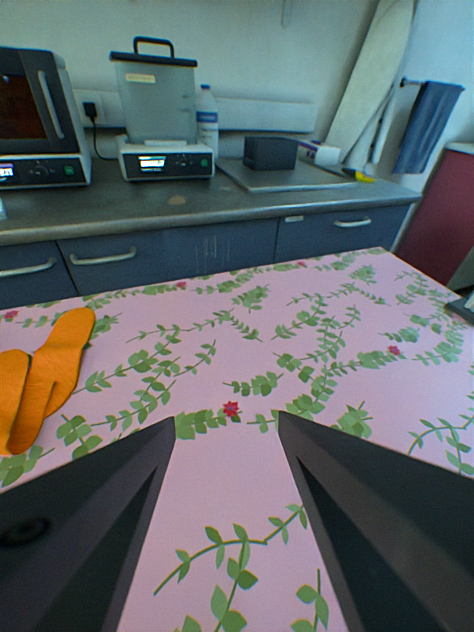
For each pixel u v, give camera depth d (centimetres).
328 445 6.2
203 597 19.8
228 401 32.6
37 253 55.1
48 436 28.0
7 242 49.5
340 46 108.4
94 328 40.5
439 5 113.0
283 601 19.9
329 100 120.3
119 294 47.3
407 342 42.7
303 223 78.3
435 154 166.5
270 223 73.7
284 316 45.7
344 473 5.2
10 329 39.2
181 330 41.5
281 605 19.7
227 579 20.6
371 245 97.3
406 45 100.1
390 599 5.1
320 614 19.5
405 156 144.7
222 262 75.5
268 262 82.4
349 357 39.4
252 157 100.1
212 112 92.8
